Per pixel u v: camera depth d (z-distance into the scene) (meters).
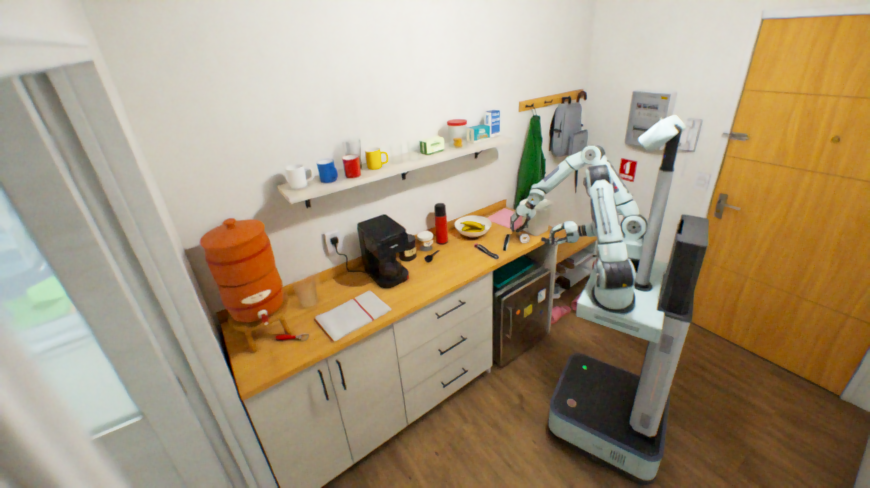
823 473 1.858
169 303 1.159
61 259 0.953
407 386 1.998
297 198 1.590
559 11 2.487
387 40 1.834
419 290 1.919
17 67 0.376
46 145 0.866
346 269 2.099
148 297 1.130
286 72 1.607
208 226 1.614
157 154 1.427
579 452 1.968
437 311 1.952
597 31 2.740
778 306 2.336
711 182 2.421
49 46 0.532
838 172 1.940
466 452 2.039
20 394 0.203
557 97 2.731
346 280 2.031
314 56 1.654
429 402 2.165
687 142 2.437
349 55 1.745
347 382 1.726
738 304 2.520
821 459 1.917
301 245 1.903
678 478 1.871
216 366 1.328
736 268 2.464
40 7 0.636
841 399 2.208
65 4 0.895
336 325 1.706
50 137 0.892
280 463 1.639
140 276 1.100
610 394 2.027
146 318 1.150
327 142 1.814
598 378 2.122
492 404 2.293
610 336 2.745
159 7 1.299
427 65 2.013
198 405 1.333
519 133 2.632
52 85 0.872
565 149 2.774
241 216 1.683
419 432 2.155
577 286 3.293
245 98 1.545
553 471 1.929
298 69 1.632
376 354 1.782
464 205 2.528
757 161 2.205
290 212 1.814
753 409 2.180
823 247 2.078
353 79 1.793
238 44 1.471
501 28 2.238
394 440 2.120
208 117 1.488
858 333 2.067
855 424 2.071
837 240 2.022
